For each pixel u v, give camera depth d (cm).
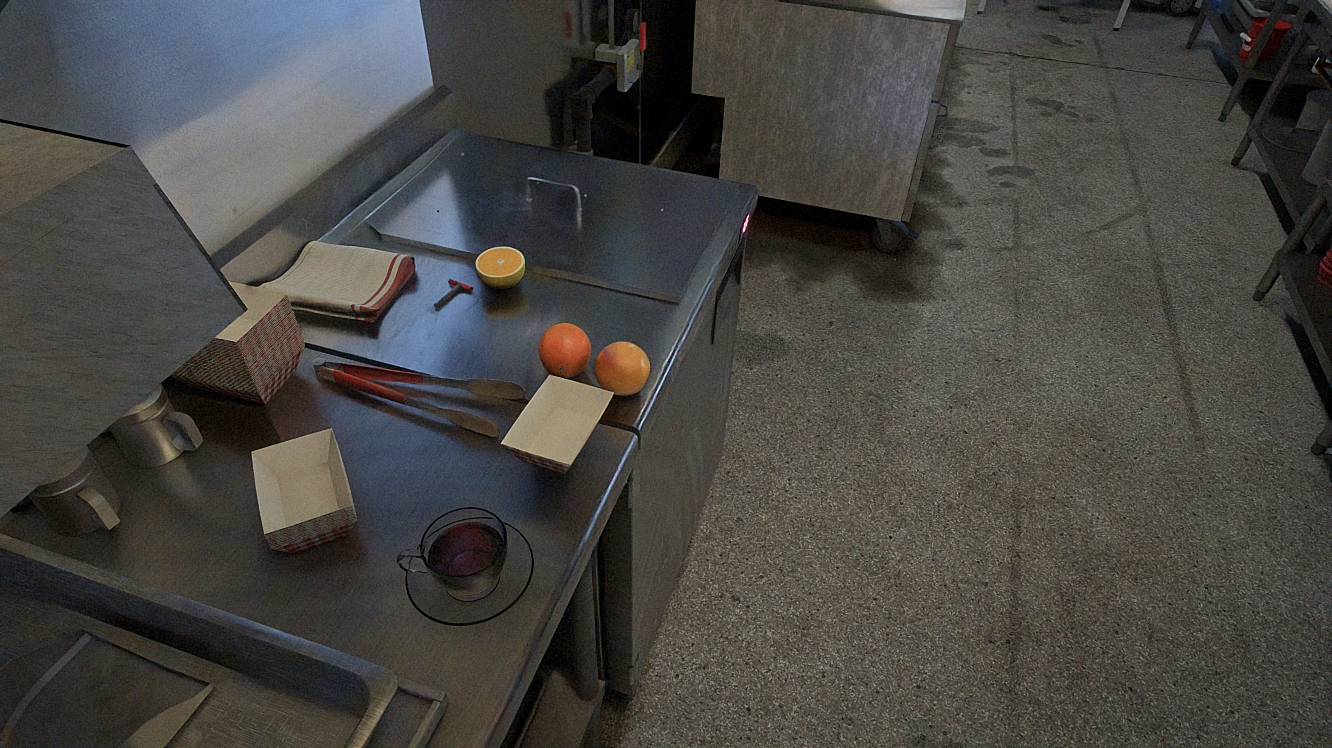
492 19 182.3
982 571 200.3
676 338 122.0
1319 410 247.8
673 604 191.0
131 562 89.9
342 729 74.5
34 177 37.9
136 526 93.6
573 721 142.4
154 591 77.9
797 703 173.7
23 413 35.8
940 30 248.5
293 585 88.3
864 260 302.8
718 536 206.1
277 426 106.1
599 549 131.8
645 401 111.6
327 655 73.4
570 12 220.9
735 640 184.4
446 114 165.6
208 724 74.5
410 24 154.1
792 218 324.1
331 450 97.0
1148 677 180.5
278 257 128.2
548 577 90.0
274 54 123.4
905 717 172.1
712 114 395.4
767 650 182.8
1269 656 185.2
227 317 44.9
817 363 257.8
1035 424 239.8
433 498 97.8
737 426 235.7
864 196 291.0
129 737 68.4
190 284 43.1
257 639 74.5
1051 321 277.8
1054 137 386.7
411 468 101.3
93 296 38.7
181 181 112.4
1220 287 296.0
